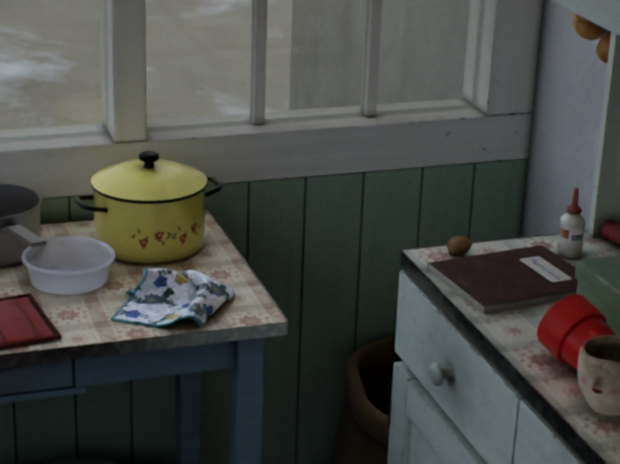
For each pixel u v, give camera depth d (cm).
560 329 191.0
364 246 285.6
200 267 245.4
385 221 284.9
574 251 227.9
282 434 296.3
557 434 183.9
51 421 278.5
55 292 233.4
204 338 223.7
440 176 284.9
